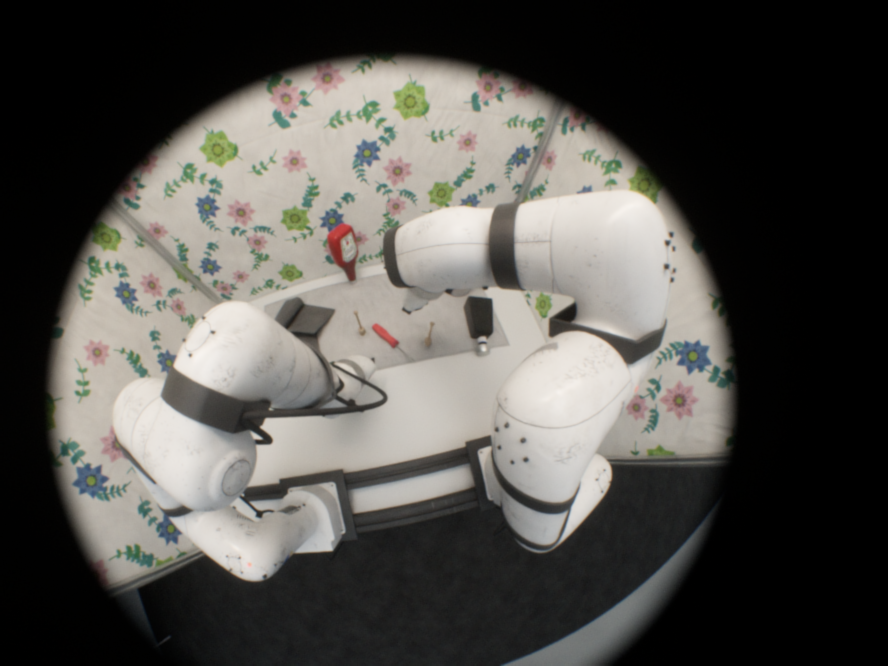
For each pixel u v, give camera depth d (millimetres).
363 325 615
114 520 183
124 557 173
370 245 587
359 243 570
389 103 209
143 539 225
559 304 482
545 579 1061
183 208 278
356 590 1125
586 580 1011
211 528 198
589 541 1095
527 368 115
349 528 445
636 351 80
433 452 524
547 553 1112
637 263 63
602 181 209
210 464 103
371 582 1139
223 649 931
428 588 1114
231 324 109
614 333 96
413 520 450
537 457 104
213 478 105
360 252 606
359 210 459
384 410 554
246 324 115
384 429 543
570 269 98
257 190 325
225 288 568
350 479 478
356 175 361
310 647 992
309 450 537
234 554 186
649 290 66
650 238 52
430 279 187
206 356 100
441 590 1105
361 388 389
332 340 608
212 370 101
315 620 1061
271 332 133
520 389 110
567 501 108
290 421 557
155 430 92
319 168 323
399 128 263
